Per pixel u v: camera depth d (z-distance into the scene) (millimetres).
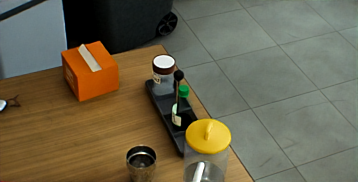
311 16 3419
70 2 3000
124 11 2858
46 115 1570
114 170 1431
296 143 2603
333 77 2983
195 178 1179
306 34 3272
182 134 1523
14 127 1530
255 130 2655
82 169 1429
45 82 1676
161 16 3068
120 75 1717
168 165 1452
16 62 2350
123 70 1735
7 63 2316
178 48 3113
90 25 2942
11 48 2295
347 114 2769
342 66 3059
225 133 1216
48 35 2417
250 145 2580
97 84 1615
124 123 1561
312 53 3135
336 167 2502
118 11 2830
